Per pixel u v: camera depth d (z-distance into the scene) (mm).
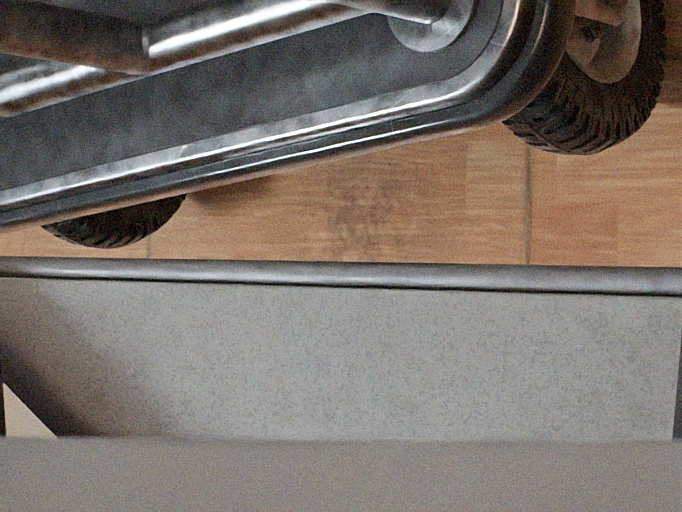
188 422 435
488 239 1298
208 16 988
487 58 944
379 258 1366
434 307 386
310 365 410
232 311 427
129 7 1134
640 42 1162
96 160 1149
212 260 435
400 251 1353
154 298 445
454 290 384
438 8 953
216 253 1483
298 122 1032
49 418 470
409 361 390
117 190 1152
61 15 976
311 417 409
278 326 417
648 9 1175
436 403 385
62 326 468
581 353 361
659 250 1202
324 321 407
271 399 417
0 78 1112
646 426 350
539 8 937
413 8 940
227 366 427
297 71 1034
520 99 957
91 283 461
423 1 942
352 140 1020
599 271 360
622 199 1224
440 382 384
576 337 362
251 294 423
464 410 380
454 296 383
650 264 1207
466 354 380
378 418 396
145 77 1121
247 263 426
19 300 481
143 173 1122
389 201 1362
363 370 399
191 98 1092
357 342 401
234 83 1068
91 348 460
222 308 429
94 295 460
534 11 940
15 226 1230
